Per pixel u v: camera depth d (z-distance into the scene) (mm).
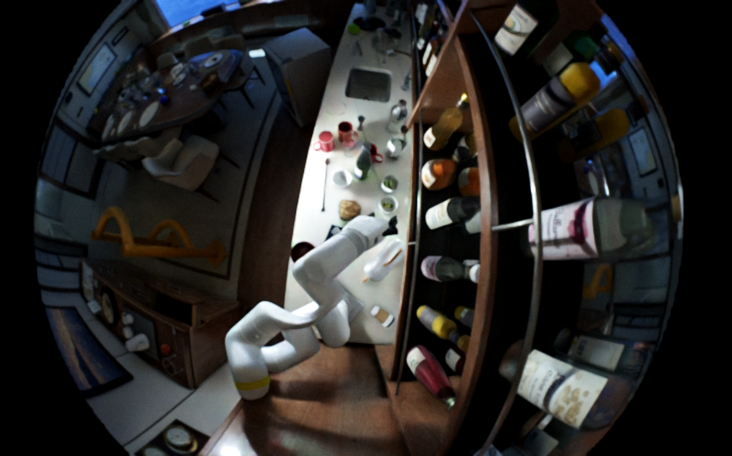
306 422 341
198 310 954
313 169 972
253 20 1875
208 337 1002
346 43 1156
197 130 1926
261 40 2258
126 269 1236
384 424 361
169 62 1389
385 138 1027
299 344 499
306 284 407
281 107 2036
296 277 416
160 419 347
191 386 719
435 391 342
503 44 212
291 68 1232
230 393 846
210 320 1049
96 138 1347
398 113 861
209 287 1668
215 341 1076
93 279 735
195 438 370
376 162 1000
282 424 315
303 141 1977
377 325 870
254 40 2256
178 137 1476
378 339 859
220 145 1915
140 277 1236
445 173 524
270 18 1900
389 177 975
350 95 1258
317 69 1385
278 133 1977
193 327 893
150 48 1549
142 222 1692
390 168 999
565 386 85
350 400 459
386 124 1043
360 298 887
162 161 1228
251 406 347
